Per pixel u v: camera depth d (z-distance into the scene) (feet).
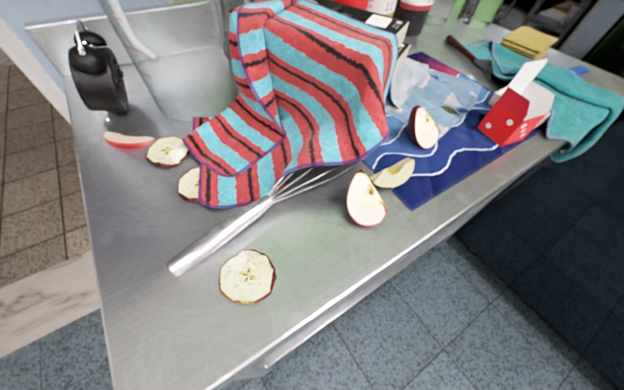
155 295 0.790
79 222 4.059
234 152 1.148
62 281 3.515
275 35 0.949
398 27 1.012
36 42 1.304
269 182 1.072
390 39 0.923
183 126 1.265
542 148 1.316
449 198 1.085
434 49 1.947
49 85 1.509
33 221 4.026
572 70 1.789
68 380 2.886
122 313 0.756
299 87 1.096
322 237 0.941
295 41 0.924
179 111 1.333
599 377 3.187
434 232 0.984
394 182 1.071
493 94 1.473
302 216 0.991
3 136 5.085
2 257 3.665
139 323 0.743
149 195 1.010
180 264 0.794
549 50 2.031
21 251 3.731
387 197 1.070
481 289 3.771
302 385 2.976
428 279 3.817
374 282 3.088
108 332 0.725
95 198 0.988
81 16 1.349
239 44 0.991
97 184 1.028
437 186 1.117
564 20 8.671
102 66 1.058
